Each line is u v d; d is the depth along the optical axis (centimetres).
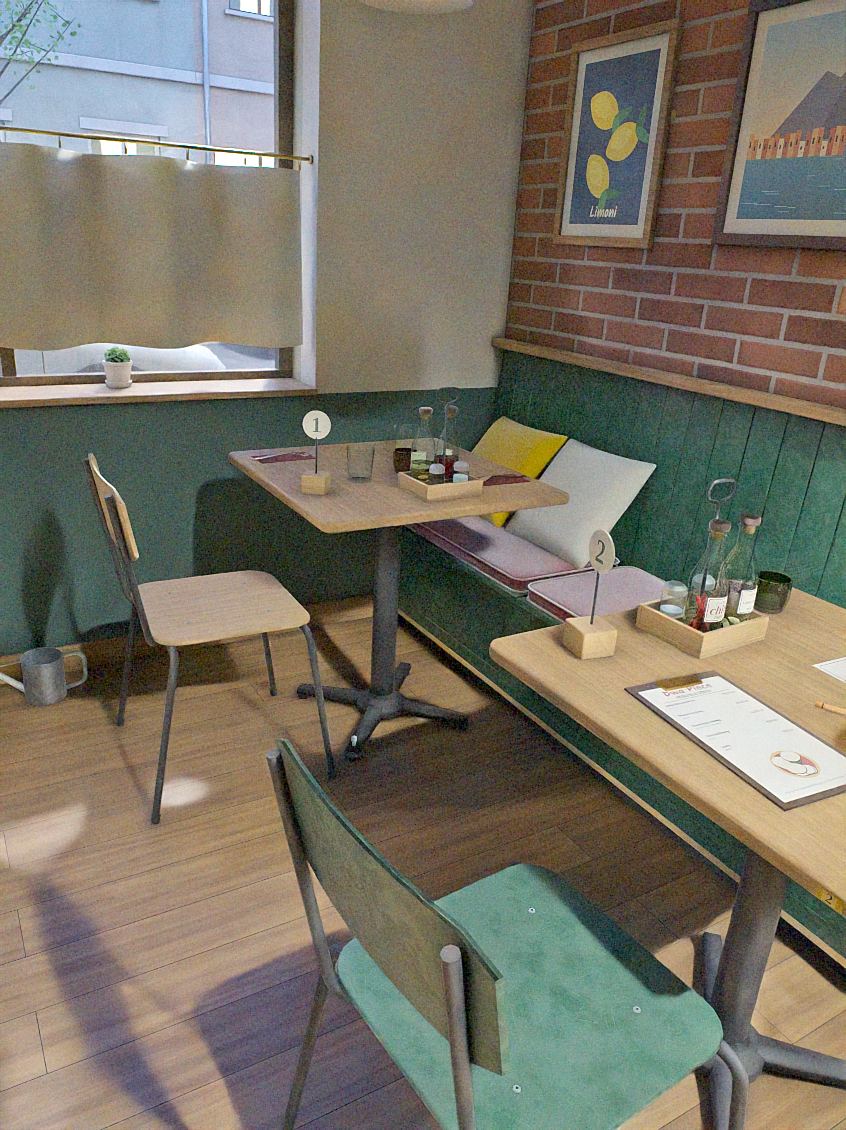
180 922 172.9
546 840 203.8
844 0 182.9
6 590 250.2
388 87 256.7
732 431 225.3
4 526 243.8
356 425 290.4
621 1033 102.3
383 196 267.6
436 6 199.6
